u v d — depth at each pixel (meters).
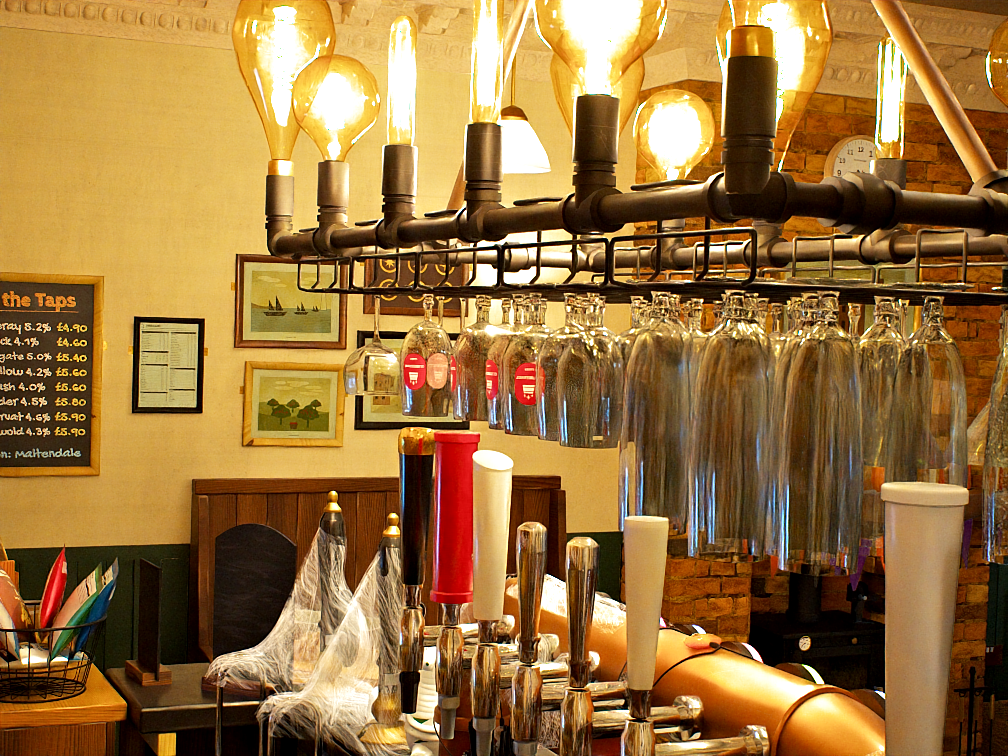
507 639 2.045
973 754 6.173
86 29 5.255
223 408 5.519
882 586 6.549
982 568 6.457
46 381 5.263
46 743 2.996
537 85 5.952
